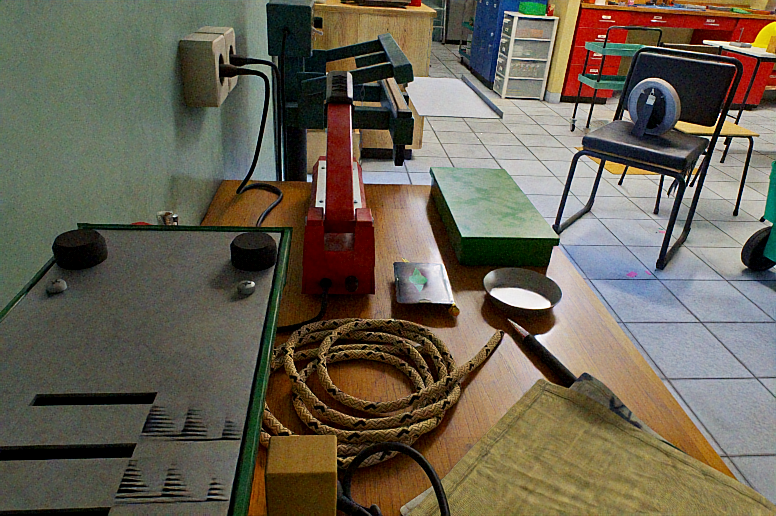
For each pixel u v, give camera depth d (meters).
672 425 0.473
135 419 0.126
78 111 0.392
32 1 0.330
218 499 0.109
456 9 8.053
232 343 0.153
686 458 0.439
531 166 3.435
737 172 3.588
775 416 1.579
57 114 0.362
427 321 0.587
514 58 4.962
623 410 0.473
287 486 0.125
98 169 0.426
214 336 0.155
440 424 0.458
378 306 0.607
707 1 5.391
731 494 0.410
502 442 0.441
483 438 0.443
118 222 0.468
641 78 2.499
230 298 0.172
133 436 0.122
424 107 1.075
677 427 0.471
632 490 0.408
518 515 0.383
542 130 4.218
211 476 0.114
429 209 0.852
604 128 2.419
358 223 0.574
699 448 0.452
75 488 0.109
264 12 1.439
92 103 0.414
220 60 0.708
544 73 5.059
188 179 0.695
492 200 0.785
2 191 0.302
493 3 5.287
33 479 0.111
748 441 1.486
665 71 2.437
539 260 0.706
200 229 0.212
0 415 0.125
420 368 0.504
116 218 0.463
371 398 0.479
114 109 0.456
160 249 0.197
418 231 0.781
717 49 2.959
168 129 0.608
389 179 3.078
